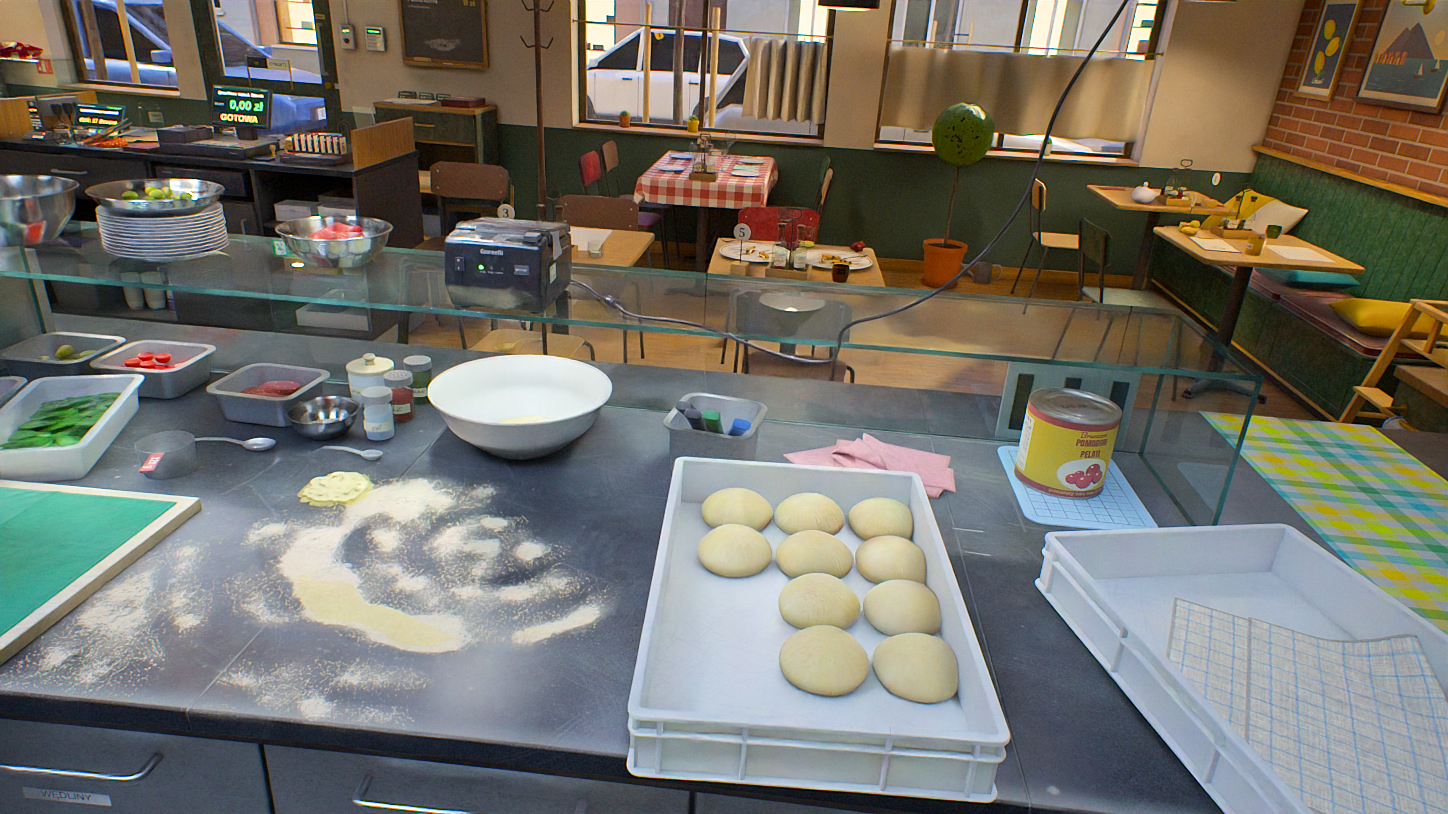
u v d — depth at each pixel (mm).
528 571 1329
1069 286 6569
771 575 1332
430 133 6209
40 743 1127
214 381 1898
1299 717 1118
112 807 1160
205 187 1711
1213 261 4231
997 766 1032
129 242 1569
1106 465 1617
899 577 1302
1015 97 6207
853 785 978
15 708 1066
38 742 1127
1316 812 984
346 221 1755
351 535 1393
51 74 6766
